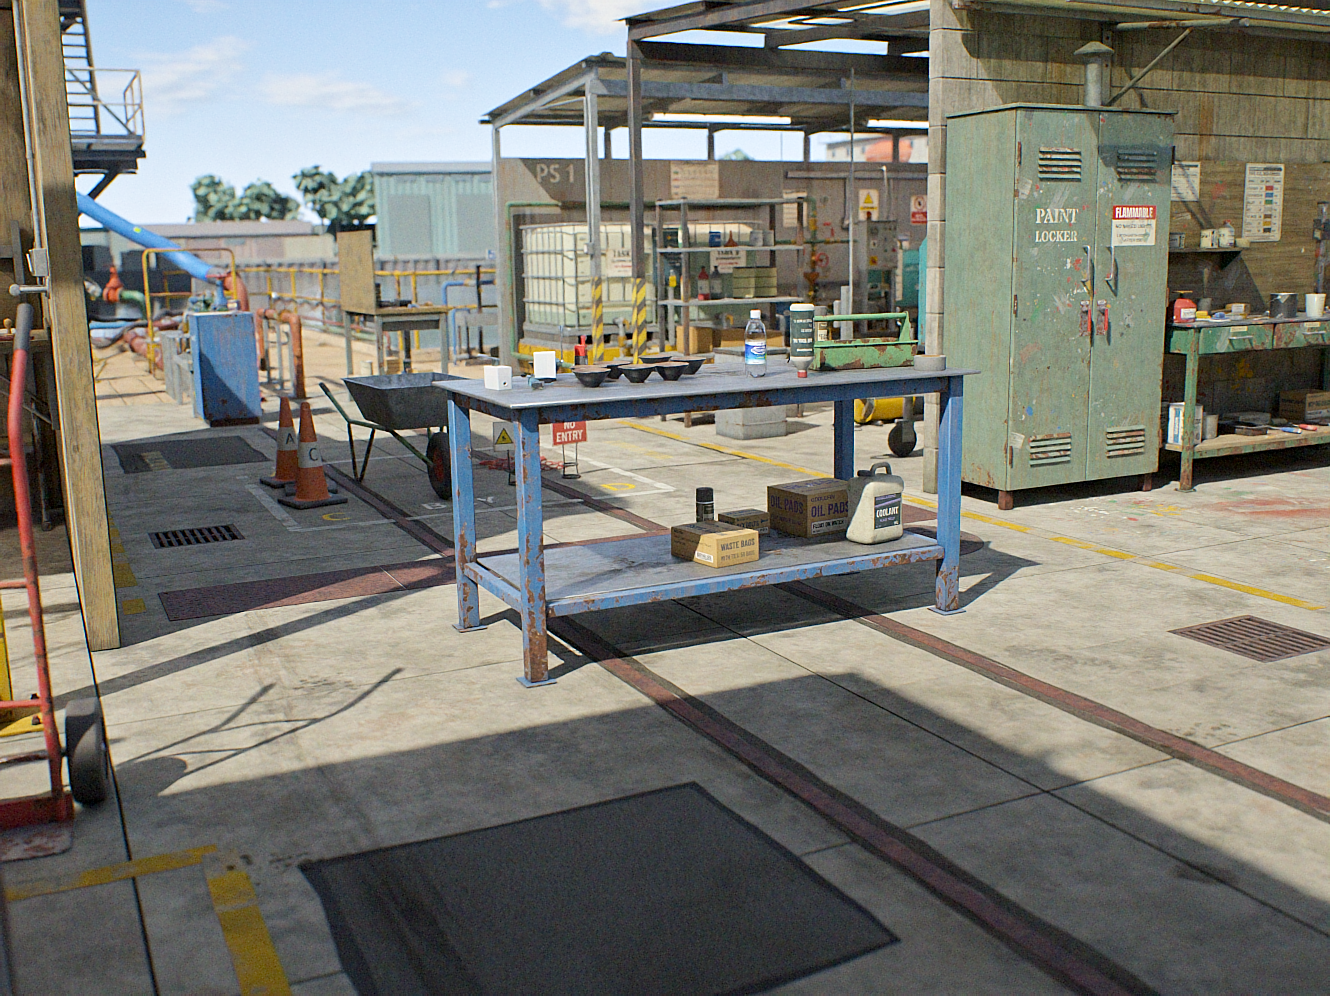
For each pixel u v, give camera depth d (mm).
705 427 9469
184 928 2548
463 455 4424
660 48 9573
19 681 4065
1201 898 2583
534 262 12726
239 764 3374
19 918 2594
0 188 6362
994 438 6351
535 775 3271
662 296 9646
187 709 3791
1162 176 6414
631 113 9568
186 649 4372
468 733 3565
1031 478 6351
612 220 13458
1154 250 6469
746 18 8025
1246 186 7375
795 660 4135
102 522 4303
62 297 4140
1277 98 7441
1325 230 7466
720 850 2842
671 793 3145
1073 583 4986
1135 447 6628
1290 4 7375
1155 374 6608
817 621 4557
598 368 4202
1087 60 6546
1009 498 6354
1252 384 7725
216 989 2332
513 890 2681
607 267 12132
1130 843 2829
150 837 2954
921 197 15099
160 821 3037
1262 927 2466
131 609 4878
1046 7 6483
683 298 9301
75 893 2695
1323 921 2480
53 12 3996
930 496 6745
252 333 10028
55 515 6709
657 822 2988
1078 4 6299
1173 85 7074
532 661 3935
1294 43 7433
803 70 11418
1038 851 2804
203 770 3338
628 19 9422
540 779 3246
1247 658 4052
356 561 5579
